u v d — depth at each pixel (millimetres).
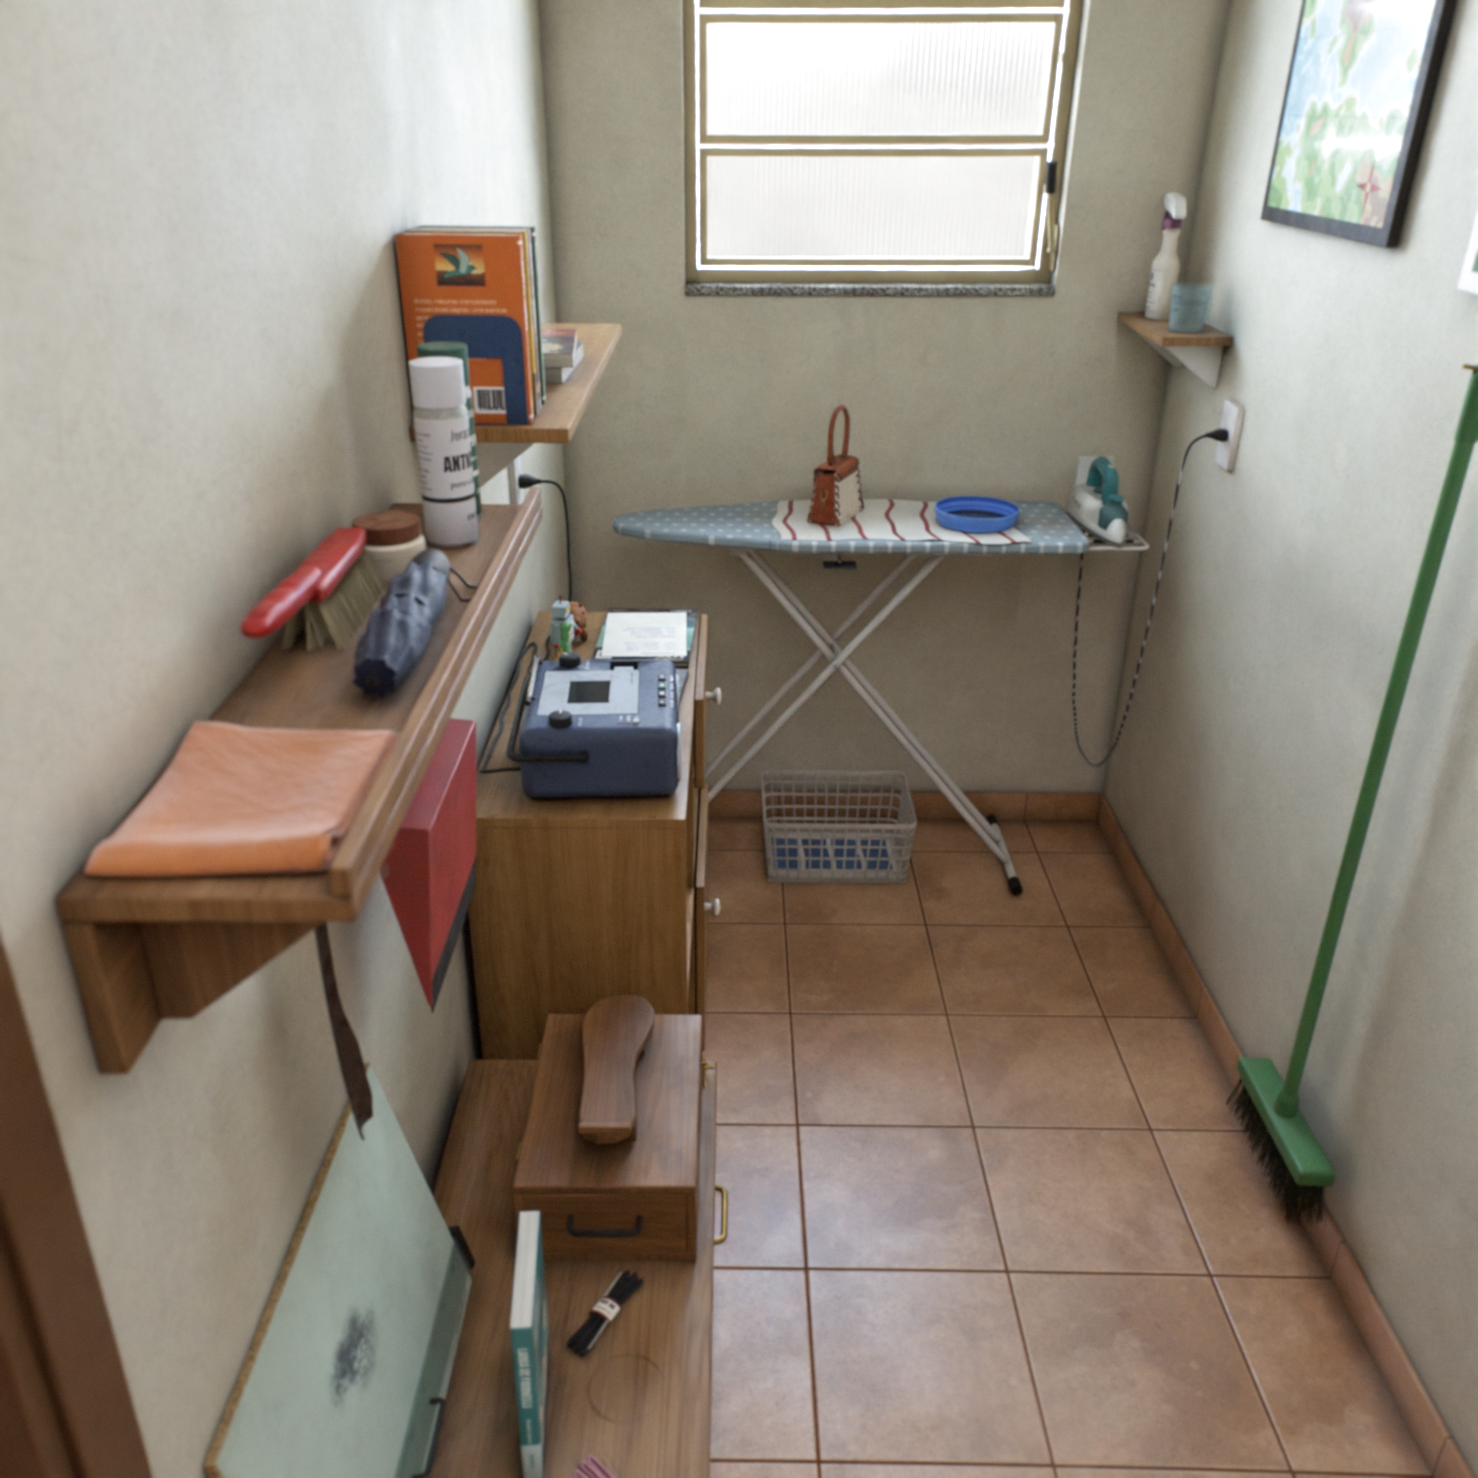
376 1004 1417
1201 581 2657
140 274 850
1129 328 2834
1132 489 2992
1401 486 1879
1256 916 2373
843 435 2940
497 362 1525
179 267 909
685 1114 1583
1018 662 3185
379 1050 1432
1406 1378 1849
